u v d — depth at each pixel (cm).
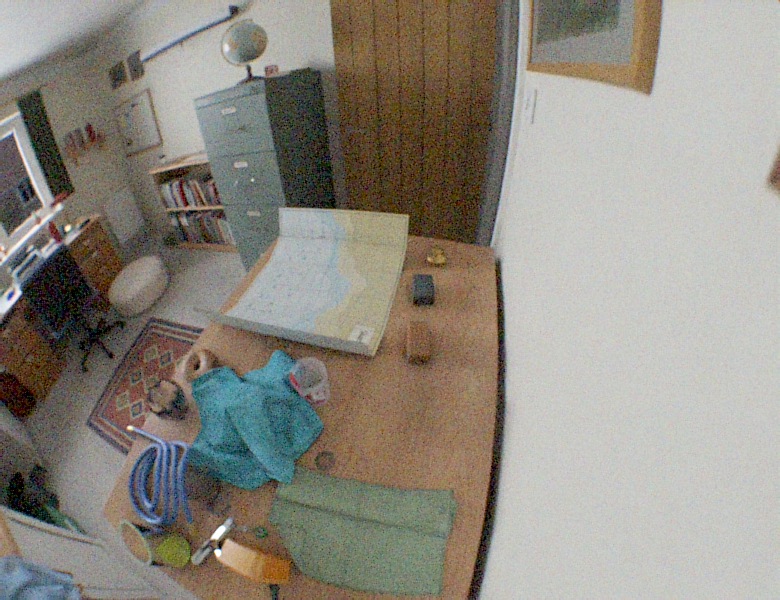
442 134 143.5
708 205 8.9
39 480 81.8
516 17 87.2
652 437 12.1
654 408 12.8
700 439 7.8
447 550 34.1
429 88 126.3
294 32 124.0
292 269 82.6
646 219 16.0
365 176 173.0
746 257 6.2
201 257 235.3
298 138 140.1
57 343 166.8
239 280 208.2
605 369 20.6
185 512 33.0
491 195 164.2
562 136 34.1
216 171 138.9
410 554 34.1
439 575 31.1
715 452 6.4
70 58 101.1
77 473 94.9
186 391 55.3
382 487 41.8
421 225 189.1
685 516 6.6
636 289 17.4
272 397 52.4
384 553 34.4
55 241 145.0
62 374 143.9
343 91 136.2
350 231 84.3
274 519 38.0
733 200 6.7
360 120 147.5
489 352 60.1
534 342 42.7
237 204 152.6
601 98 20.5
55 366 138.3
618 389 17.8
